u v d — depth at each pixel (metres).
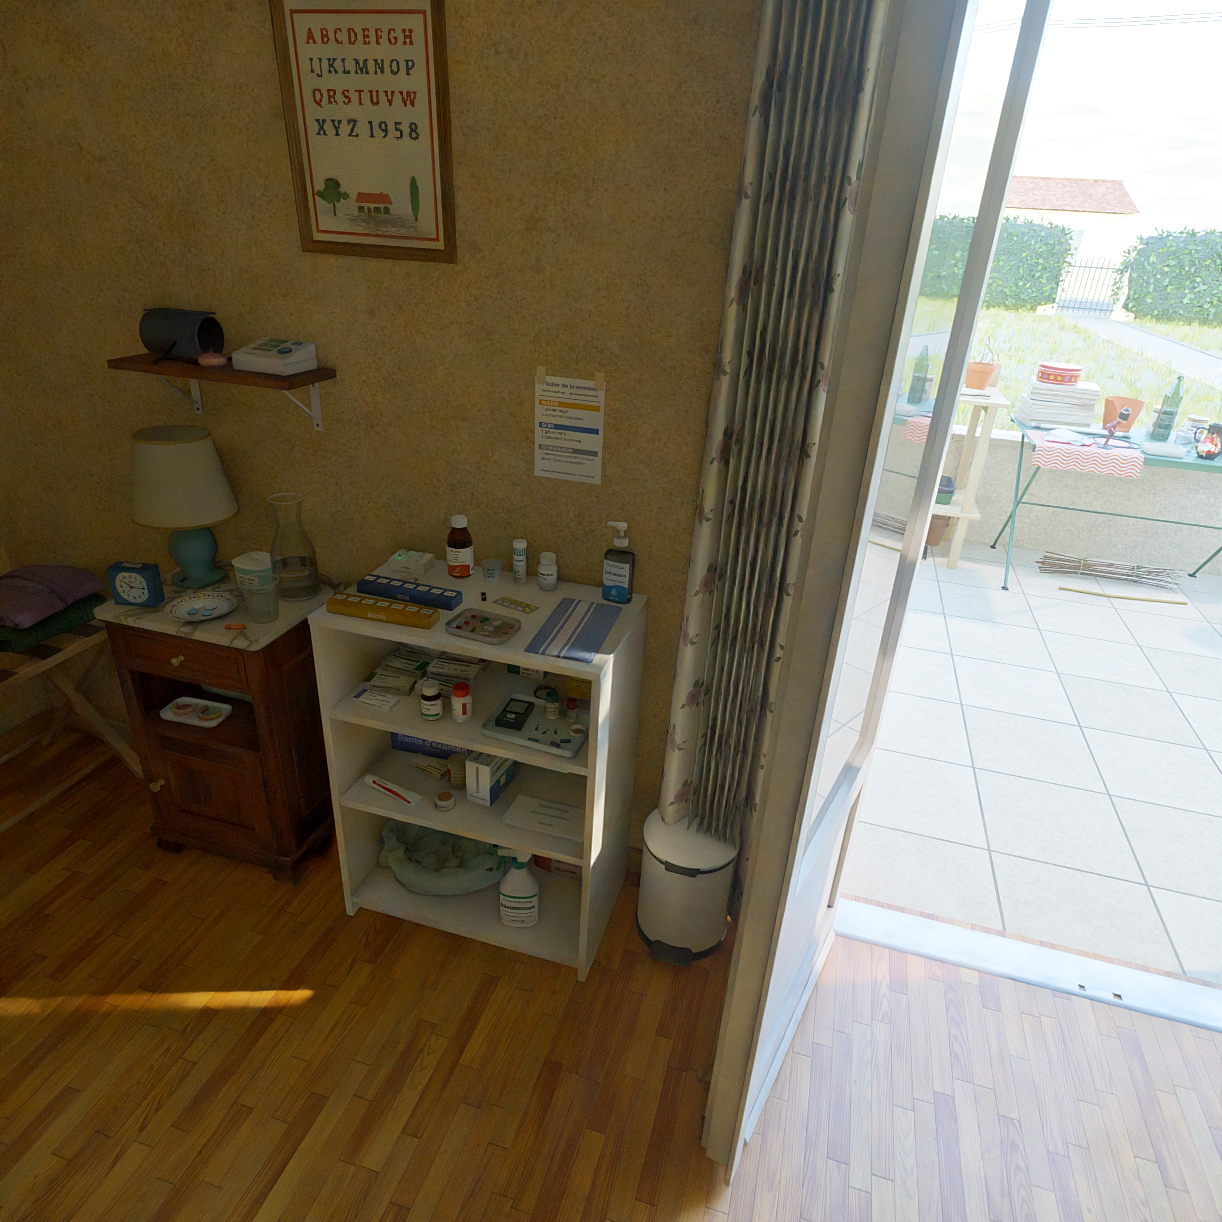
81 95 1.646
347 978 1.761
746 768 1.682
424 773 1.852
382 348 1.693
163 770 1.923
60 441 2.041
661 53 1.337
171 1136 1.446
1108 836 2.328
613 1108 1.537
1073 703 2.994
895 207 0.769
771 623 1.510
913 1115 1.558
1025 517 4.414
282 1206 1.356
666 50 1.333
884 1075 1.628
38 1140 1.428
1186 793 2.535
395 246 1.587
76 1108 1.481
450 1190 1.393
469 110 1.455
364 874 1.935
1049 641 3.450
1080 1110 1.586
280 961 1.790
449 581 1.744
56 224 1.786
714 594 1.512
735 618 1.551
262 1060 1.583
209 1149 1.430
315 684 1.912
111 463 2.025
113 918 1.869
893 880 2.121
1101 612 3.755
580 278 1.523
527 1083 1.571
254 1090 1.529
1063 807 2.437
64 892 1.930
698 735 1.664
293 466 1.878
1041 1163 1.490
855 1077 1.621
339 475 1.853
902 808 2.390
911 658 3.240
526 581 1.767
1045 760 2.653
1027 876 2.163
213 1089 1.526
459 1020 1.685
